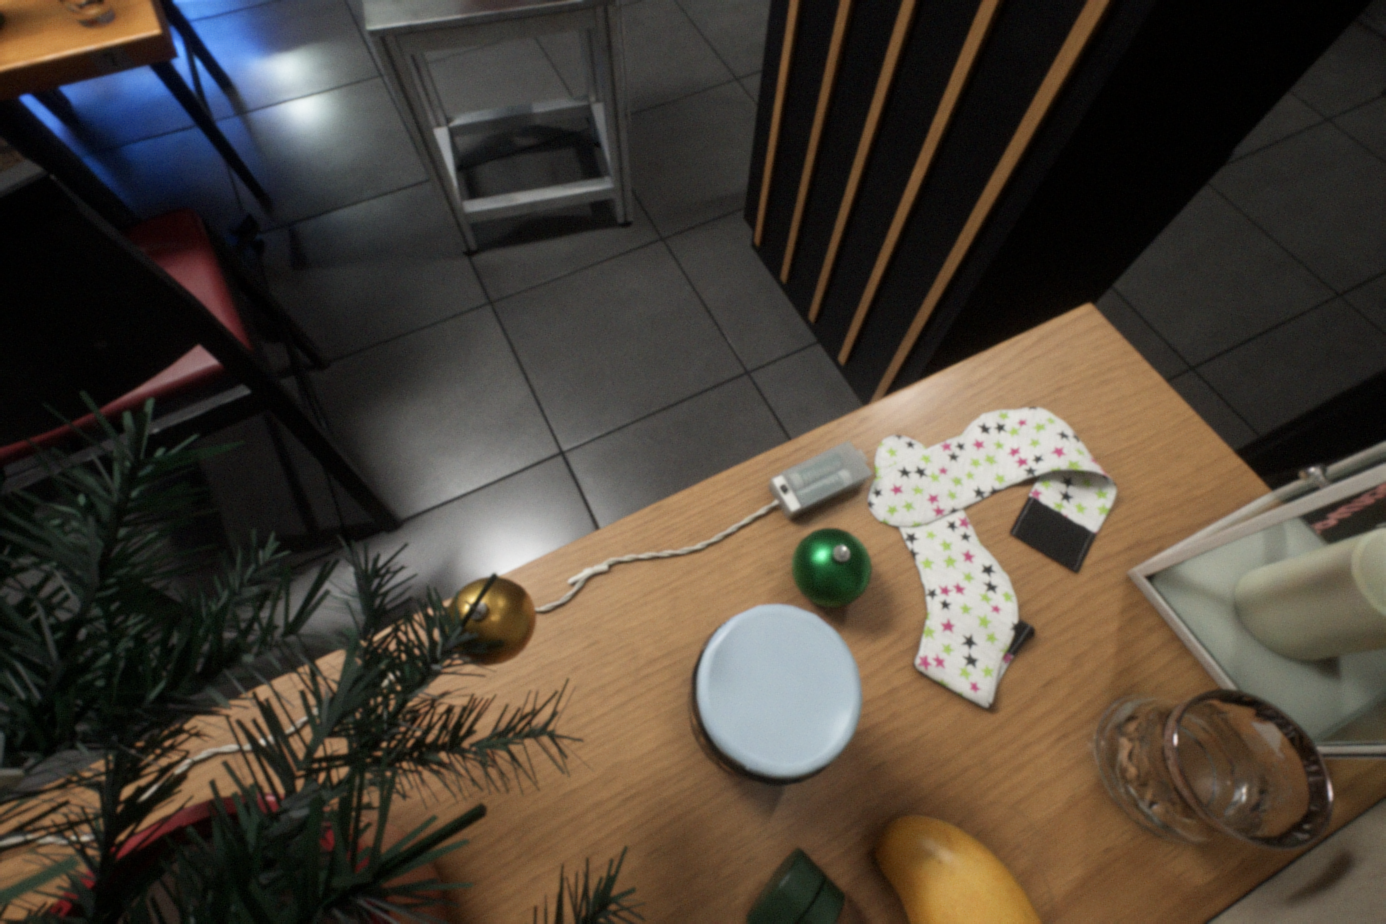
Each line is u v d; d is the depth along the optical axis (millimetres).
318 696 199
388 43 1193
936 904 390
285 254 1669
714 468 1441
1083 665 498
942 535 537
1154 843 451
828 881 414
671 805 454
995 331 1222
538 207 1597
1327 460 1110
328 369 1530
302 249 1676
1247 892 442
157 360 864
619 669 491
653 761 465
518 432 1470
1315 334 1613
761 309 1623
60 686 190
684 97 1941
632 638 500
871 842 447
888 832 418
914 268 1118
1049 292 1181
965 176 935
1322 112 1938
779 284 1646
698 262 1682
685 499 549
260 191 1733
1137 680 494
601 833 447
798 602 514
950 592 514
